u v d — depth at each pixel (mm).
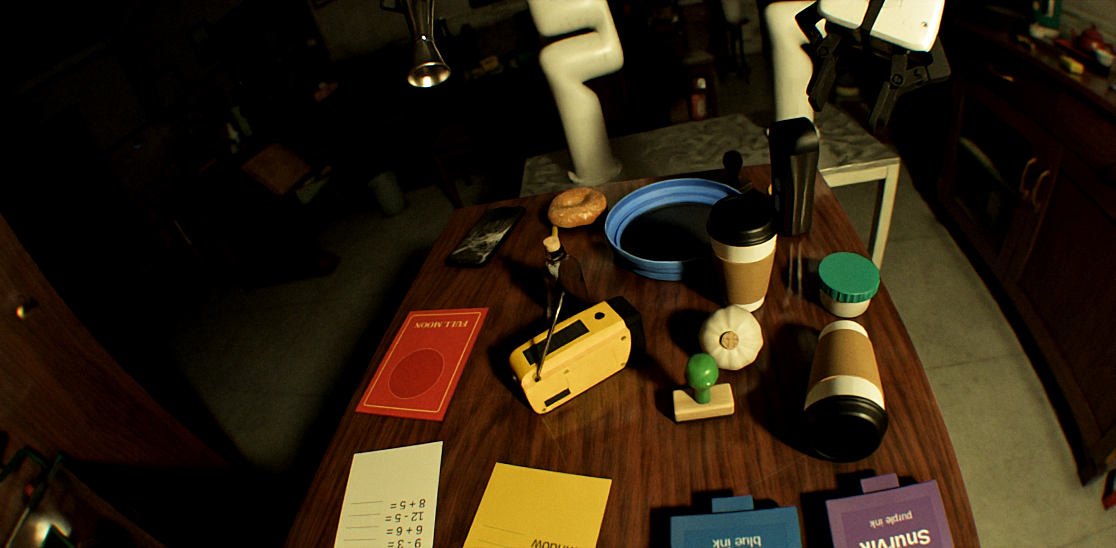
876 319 373
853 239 459
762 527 261
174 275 3509
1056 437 703
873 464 279
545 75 854
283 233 2249
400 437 428
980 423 847
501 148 2451
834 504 254
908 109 2119
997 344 975
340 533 354
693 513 301
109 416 747
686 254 513
